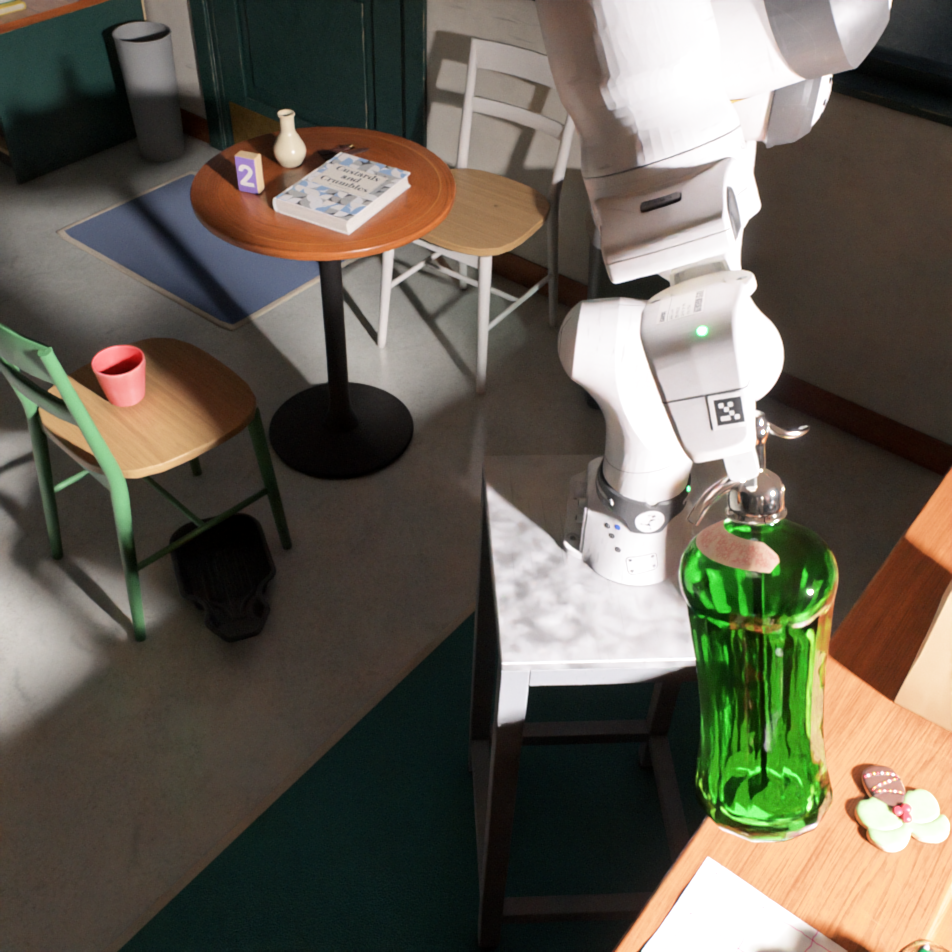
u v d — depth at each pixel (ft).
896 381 9.148
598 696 7.484
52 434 7.146
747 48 1.902
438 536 8.605
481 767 6.528
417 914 6.297
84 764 6.981
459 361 10.351
